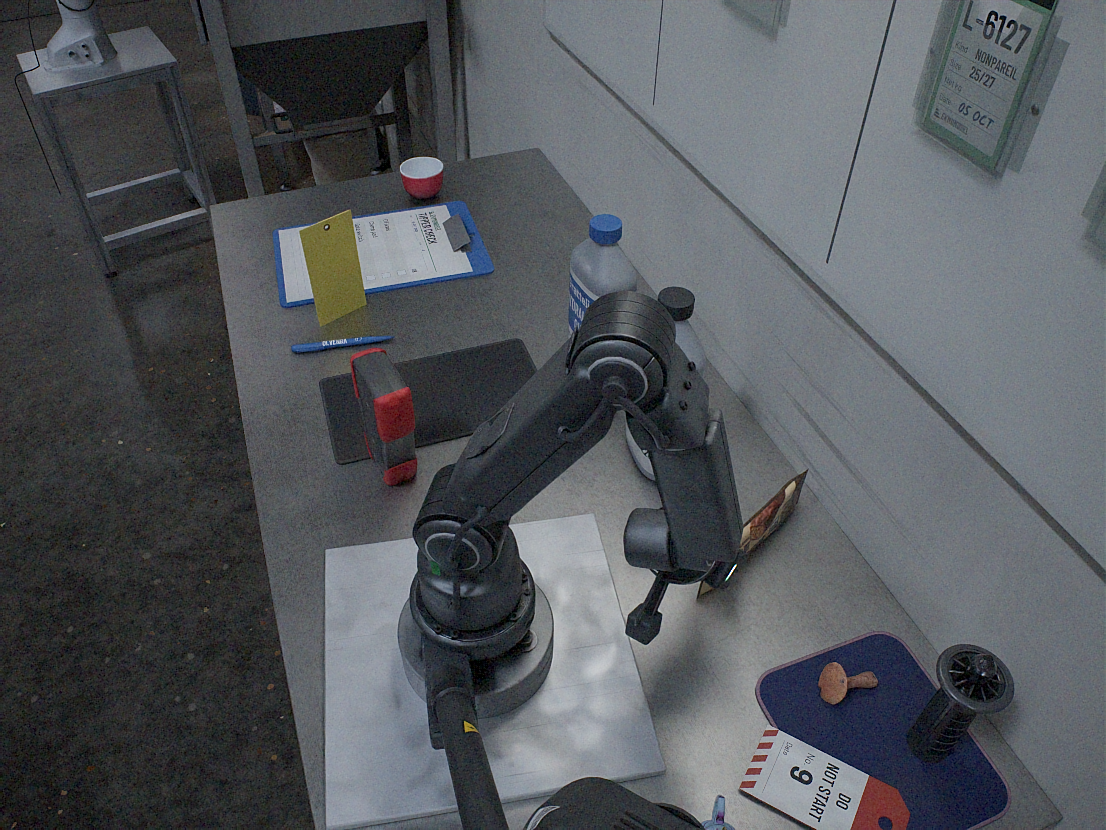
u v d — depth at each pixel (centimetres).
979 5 58.3
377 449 96.9
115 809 157.6
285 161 321.6
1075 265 56.9
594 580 88.6
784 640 84.9
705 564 63.4
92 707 172.8
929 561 82.3
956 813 71.7
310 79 198.1
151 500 214.2
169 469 222.0
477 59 188.3
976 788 73.3
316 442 104.7
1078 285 57.0
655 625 72.7
